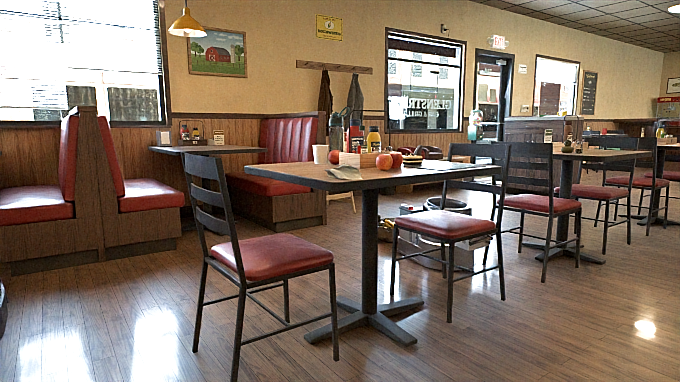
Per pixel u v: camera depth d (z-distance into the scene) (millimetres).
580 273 2606
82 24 3602
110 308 2134
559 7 6783
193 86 4181
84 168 2737
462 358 1657
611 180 3730
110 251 2903
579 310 2083
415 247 2819
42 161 3540
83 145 2718
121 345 1769
